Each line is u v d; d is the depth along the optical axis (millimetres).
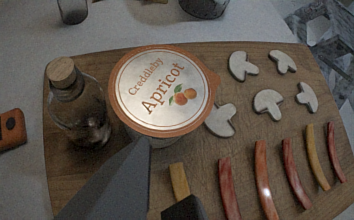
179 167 178
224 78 239
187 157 197
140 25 273
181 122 135
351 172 230
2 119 171
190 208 67
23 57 221
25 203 163
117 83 136
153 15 285
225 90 233
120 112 130
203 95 146
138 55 148
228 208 180
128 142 191
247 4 342
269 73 257
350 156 240
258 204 192
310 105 247
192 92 145
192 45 248
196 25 293
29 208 163
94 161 178
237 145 211
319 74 282
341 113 1565
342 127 255
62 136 179
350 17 842
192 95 144
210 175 195
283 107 242
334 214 202
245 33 308
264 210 182
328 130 233
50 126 180
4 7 245
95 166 177
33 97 207
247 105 232
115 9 278
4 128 168
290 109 243
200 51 247
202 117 139
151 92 139
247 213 187
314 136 237
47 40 237
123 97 134
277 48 280
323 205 204
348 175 227
